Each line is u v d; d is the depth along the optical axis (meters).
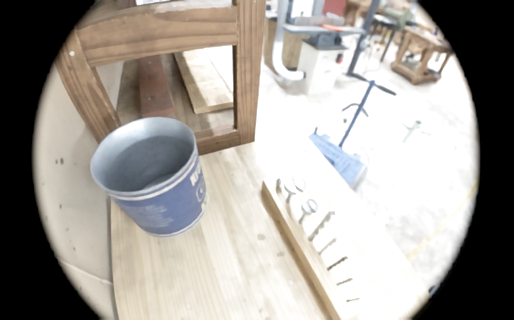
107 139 0.296
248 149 0.524
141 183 0.407
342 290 0.284
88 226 0.298
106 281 0.288
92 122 0.386
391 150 1.967
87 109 0.362
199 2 0.369
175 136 0.363
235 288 0.309
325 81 2.499
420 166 1.839
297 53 2.777
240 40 0.400
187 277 0.314
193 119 0.611
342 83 2.906
